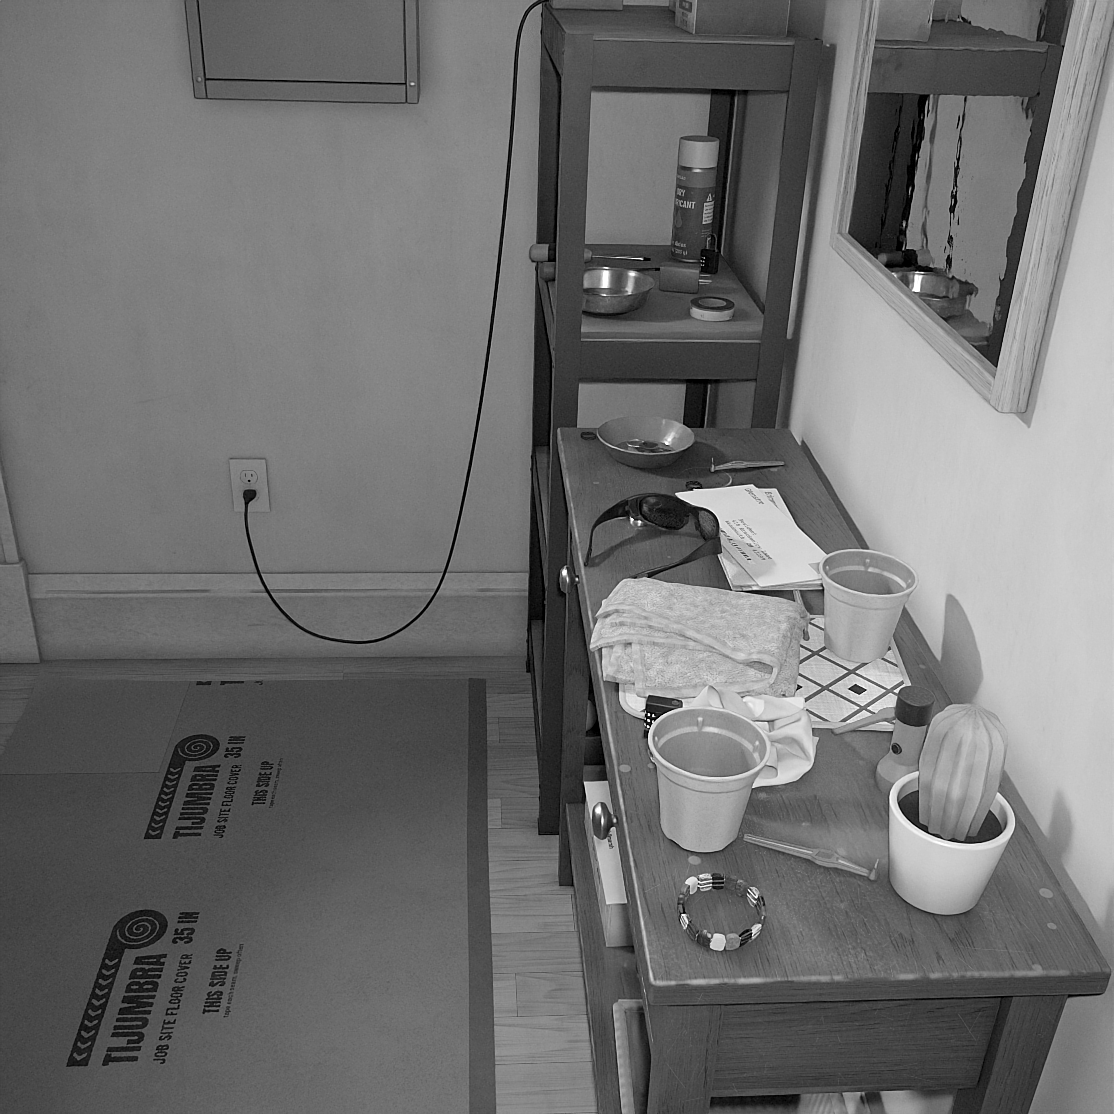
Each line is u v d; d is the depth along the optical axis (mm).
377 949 1925
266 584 2559
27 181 2162
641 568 1370
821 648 1227
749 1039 926
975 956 879
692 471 1606
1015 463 1069
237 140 2151
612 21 1766
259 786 2262
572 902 2027
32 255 2222
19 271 2234
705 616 1212
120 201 2187
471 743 2395
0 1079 1696
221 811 2198
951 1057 950
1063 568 983
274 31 1983
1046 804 1013
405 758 2348
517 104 2152
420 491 2491
